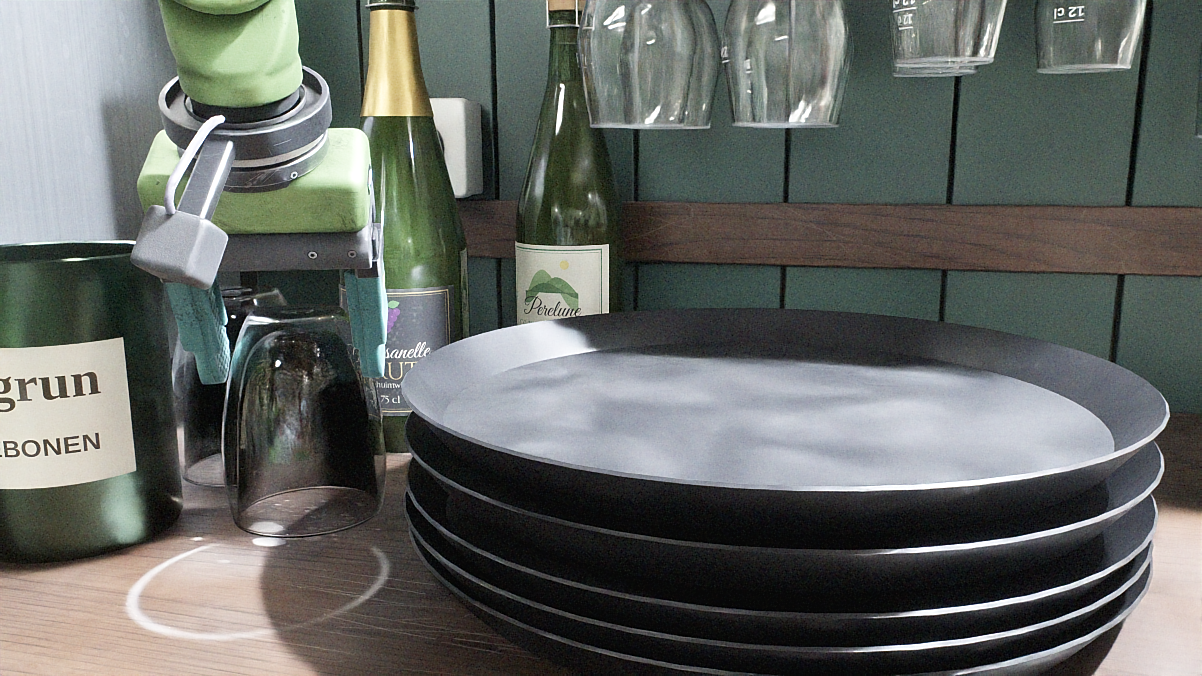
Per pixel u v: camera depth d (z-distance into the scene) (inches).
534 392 21.11
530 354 24.03
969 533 15.76
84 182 26.87
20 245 21.84
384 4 25.12
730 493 13.23
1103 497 17.33
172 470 21.50
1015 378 21.99
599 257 29.72
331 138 18.18
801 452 16.97
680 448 17.23
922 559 13.37
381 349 20.68
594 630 14.33
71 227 26.52
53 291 18.85
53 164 25.85
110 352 19.64
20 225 24.96
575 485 14.32
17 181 24.82
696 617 13.76
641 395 20.79
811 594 15.69
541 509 16.85
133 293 19.98
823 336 25.71
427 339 25.96
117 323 19.70
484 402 20.34
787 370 22.91
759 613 13.41
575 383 21.85
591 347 25.19
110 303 19.55
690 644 13.68
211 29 15.61
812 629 13.58
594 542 14.22
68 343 19.12
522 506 16.99
